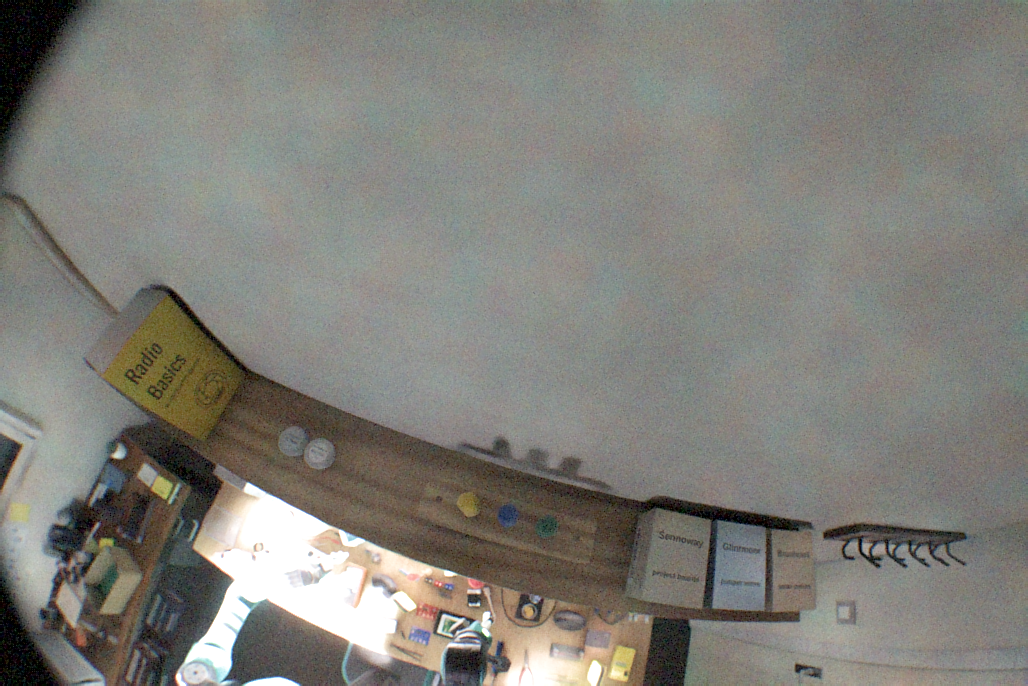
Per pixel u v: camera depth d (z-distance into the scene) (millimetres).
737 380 228
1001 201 83
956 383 175
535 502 519
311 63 97
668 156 119
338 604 815
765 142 105
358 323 267
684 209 137
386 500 461
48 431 460
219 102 106
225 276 250
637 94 102
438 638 868
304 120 120
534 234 163
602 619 1019
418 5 81
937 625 545
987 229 95
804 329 176
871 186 104
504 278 193
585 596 452
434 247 181
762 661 1104
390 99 112
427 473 502
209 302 309
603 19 83
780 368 207
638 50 89
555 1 79
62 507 487
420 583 954
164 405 315
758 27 74
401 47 94
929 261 119
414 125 122
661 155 120
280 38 85
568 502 531
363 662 1093
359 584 870
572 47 92
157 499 810
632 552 502
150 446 1040
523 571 455
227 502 869
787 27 72
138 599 571
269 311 288
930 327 147
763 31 75
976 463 260
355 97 111
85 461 644
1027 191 74
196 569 1147
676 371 233
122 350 235
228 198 165
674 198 134
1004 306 118
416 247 183
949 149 80
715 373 226
